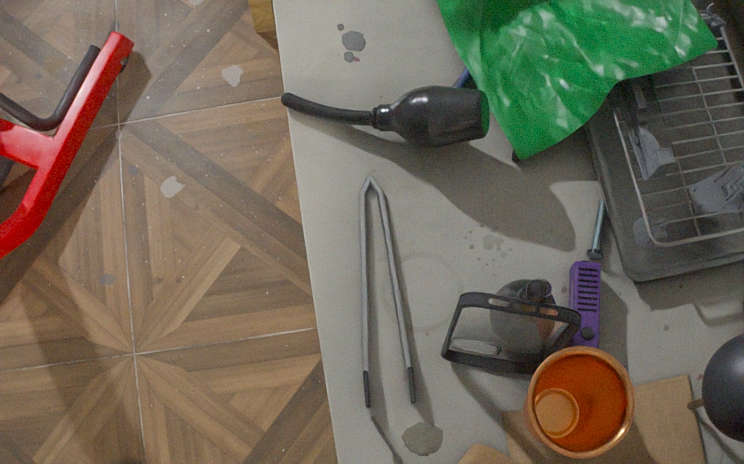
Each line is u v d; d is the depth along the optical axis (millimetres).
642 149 681
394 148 731
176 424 1431
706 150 729
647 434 645
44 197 1505
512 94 731
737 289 688
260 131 1612
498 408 658
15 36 1691
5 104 1501
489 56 746
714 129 692
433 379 666
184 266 1525
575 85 705
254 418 1436
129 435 1424
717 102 745
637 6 710
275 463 1411
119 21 1697
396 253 700
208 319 1493
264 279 1517
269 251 1534
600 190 718
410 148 731
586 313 659
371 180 715
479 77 736
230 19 1694
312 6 778
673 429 646
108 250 1535
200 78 1650
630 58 672
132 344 1479
